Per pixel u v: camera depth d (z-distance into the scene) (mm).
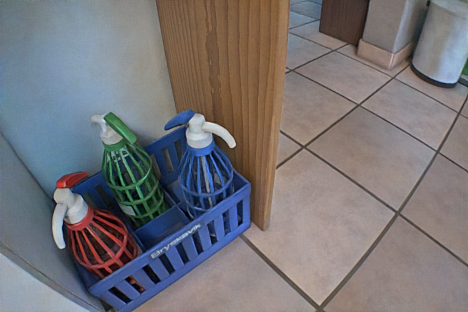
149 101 617
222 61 427
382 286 532
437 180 728
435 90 1078
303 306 518
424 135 869
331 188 730
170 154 685
